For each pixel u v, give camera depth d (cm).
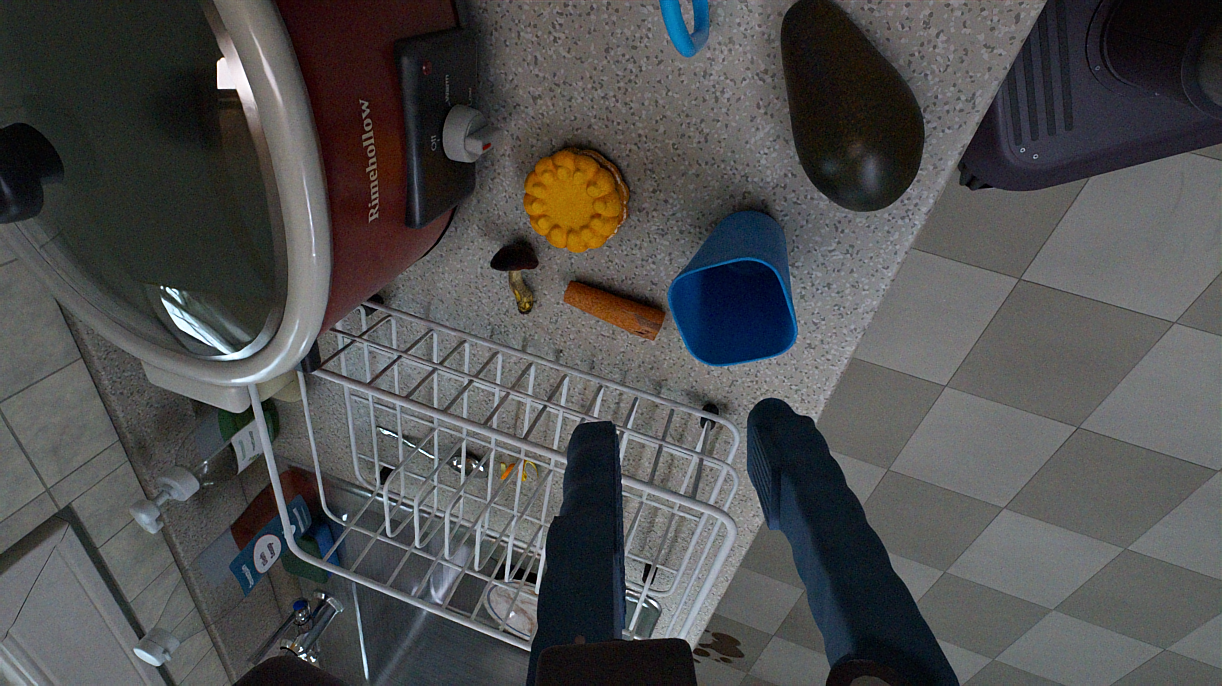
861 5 31.1
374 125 28.6
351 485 69.6
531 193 39.5
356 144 27.7
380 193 30.6
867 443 155.9
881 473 159.9
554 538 18.9
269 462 49.7
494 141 34.4
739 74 34.5
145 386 58.4
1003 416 140.7
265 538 65.1
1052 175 96.0
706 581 41.7
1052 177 96.5
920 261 126.8
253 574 64.1
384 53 28.4
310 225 25.8
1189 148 90.4
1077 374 130.3
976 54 30.8
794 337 31.5
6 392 47.6
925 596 180.1
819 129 29.3
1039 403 136.4
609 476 21.9
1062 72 86.3
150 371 35.8
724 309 37.8
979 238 121.0
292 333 29.8
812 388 44.7
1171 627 160.0
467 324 51.1
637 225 41.5
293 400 61.5
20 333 47.2
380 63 28.2
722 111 35.9
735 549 56.9
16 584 52.7
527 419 52.0
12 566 51.4
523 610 108.5
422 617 113.0
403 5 29.5
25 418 49.6
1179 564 148.8
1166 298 117.1
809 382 44.4
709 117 36.3
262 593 89.6
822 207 37.3
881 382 145.1
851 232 37.6
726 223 37.0
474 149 33.2
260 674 13.5
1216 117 66.4
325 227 26.5
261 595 89.5
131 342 34.3
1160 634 162.4
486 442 55.8
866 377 145.5
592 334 47.8
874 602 15.9
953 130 33.0
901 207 35.9
